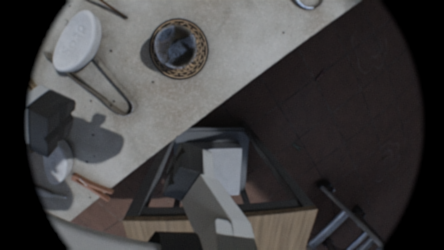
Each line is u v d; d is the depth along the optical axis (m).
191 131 0.985
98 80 0.267
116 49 0.257
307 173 1.353
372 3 1.023
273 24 0.274
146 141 0.306
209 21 0.262
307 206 0.414
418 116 1.363
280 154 1.271
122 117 0.289
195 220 0.064
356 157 1.375
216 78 0.289
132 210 0.381
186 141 0.998
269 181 1.329
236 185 1.005
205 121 1.133
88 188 0.308
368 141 1.346
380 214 1.677
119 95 0.278
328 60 1.111
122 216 1.274
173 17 0.255
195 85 0.288
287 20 0.275
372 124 1.303
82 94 0.269
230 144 0.986
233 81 0.294
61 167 0.274
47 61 0.244
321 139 1.278
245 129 1.017
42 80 0.251
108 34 0.249
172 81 0.282
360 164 1.405
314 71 1.122
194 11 0.256
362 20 1.055
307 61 1.098
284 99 1.153
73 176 0.297
